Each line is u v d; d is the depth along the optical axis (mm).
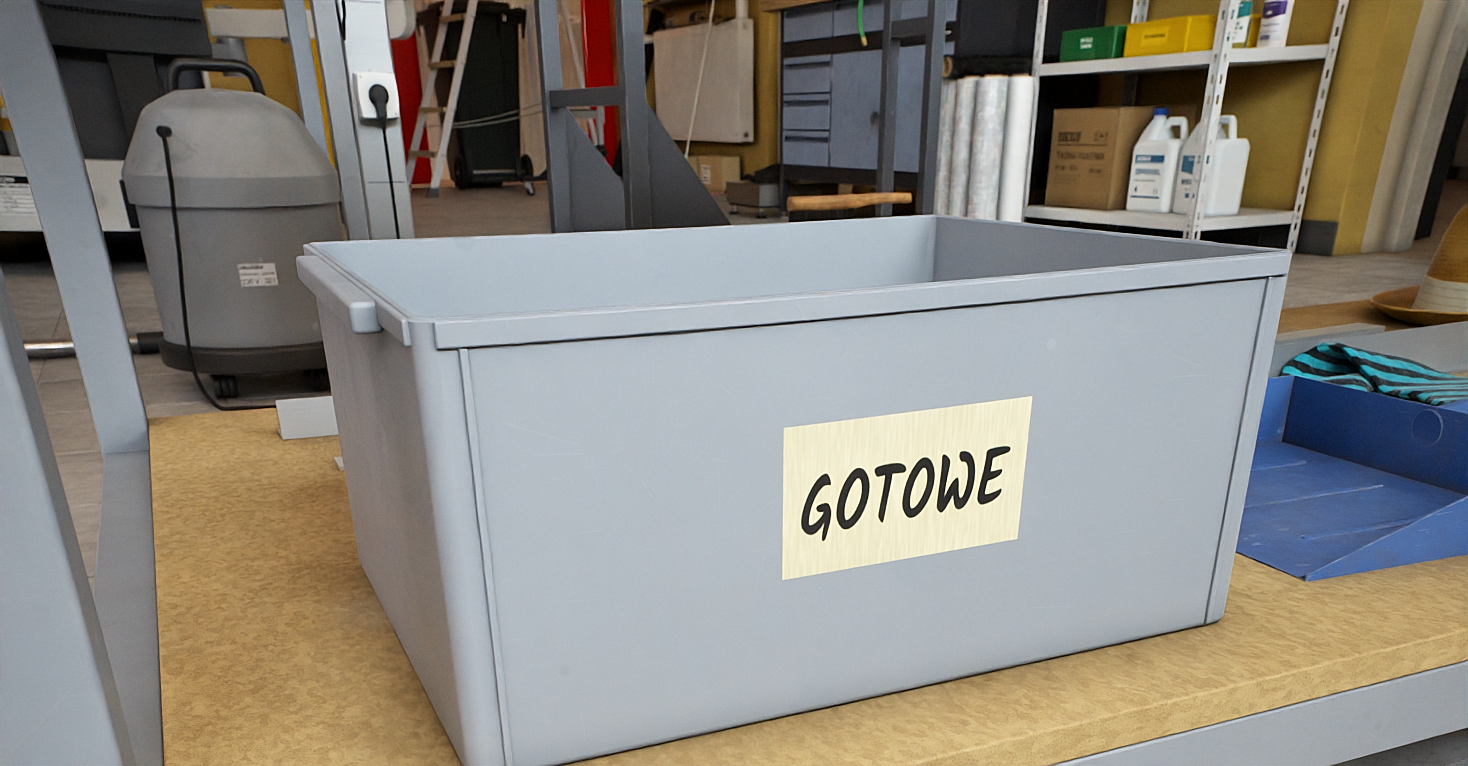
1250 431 575
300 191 2029
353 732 520
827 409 476
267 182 1986
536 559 449
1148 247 622
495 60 7964
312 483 879
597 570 461
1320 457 900
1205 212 3867
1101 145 4150
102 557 789
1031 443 525
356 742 512
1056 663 579
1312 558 703
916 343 482
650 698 493
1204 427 562
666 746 506
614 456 446
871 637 529
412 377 418
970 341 492
